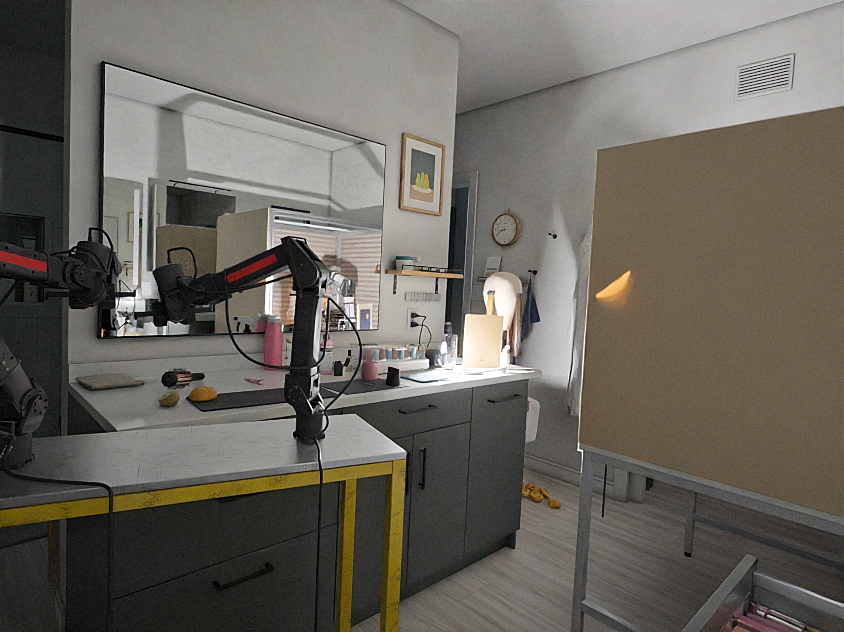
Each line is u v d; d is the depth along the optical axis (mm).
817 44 2325
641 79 2914
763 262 1267
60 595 1734
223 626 1397
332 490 1617
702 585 2160
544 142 3388
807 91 2353
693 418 1386
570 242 3248
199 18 1824
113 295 1159
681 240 1407
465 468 2067
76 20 1577
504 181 3631
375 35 2359
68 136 1610
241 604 1429
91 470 883
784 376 1235
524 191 3506
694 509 2381
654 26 2548
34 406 891
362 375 1917
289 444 1074
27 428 878
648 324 1474
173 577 1294
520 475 2345
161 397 1386
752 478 1285
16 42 3078
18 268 858
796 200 1217
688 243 1394
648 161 1473
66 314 1644
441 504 1982
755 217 1279
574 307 3033
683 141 1403
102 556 1270
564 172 3279
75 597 1540
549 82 3287
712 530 2682
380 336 2512
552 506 2857
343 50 2246
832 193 1168
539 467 3408
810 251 1198
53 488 803
